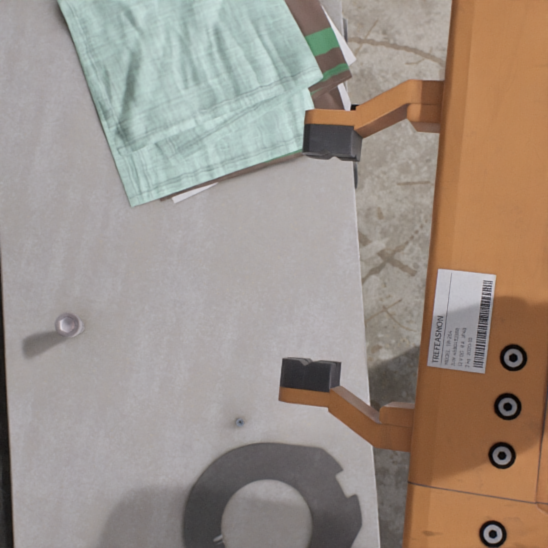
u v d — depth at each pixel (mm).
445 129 350
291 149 862
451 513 344
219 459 846
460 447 344
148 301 856
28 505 842
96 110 866
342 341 858
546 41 342
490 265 344
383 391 1604
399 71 1641
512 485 340
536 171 341
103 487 845
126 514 844
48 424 847
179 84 857
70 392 849
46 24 870
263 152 861
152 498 845
